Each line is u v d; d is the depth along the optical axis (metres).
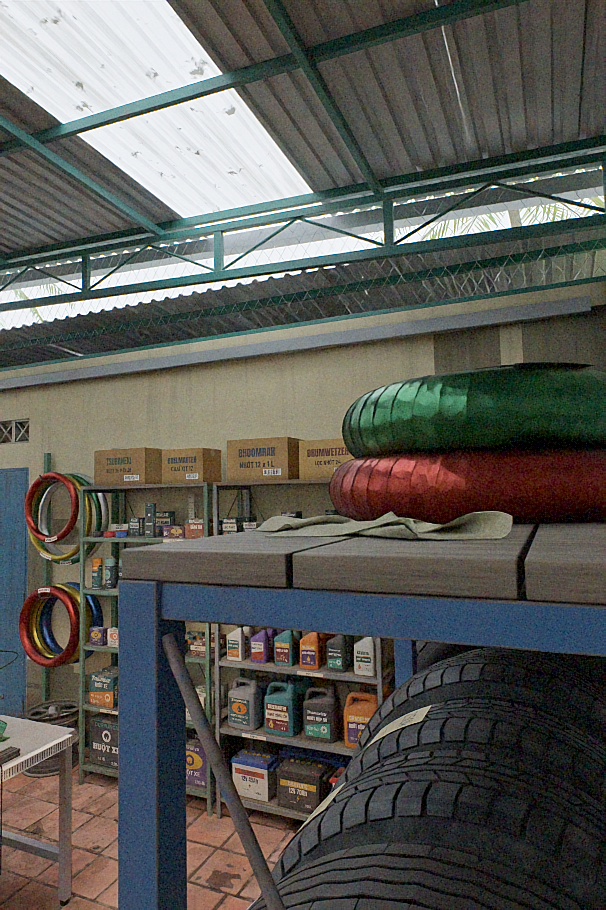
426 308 3.377
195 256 4.458
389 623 0.384
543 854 0.573
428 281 4.014
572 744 0.797
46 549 4.245
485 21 2.353
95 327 4.476
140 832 0.450
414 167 3.390
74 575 4.369
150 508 3.662
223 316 4.651
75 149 3.324
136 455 3.707
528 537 0.514
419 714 0.914
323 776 3.111
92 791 3.592
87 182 3.485
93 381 4.398
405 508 0.728
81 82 2.808
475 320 3.180
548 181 3.386
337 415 3.568
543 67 2.571
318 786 3.062
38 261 4.592
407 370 3.403
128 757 0.459
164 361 4.035
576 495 0.674
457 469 0.694
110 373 4.230
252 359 3.838
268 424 3.762
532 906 0.477
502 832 0.592
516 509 0.676
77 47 2.564
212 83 2.699
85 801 3.475
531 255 3.517
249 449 3.373
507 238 3.132
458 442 0.718
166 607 0.458
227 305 4.394
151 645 0.456
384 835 0.635
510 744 0.781
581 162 2.999
